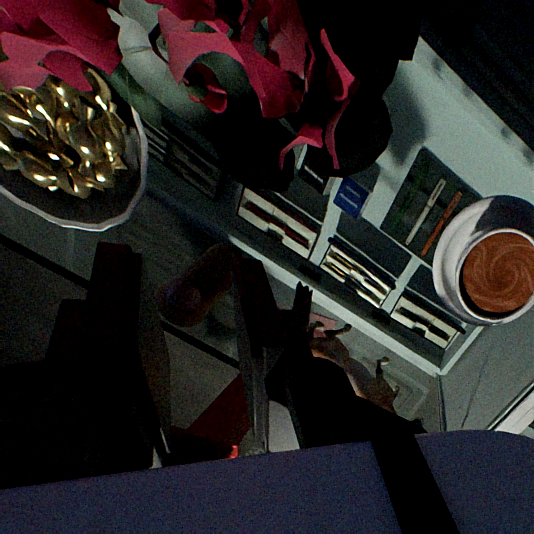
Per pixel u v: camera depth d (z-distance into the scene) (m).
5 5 0.138
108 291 0.063
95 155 0.330
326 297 0.823
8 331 1.554
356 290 0.861
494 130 0.629
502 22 0.949
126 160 0.380
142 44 0.213
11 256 1.368
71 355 0.062
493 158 0.700
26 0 0.147
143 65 0.222
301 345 0.082
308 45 0.160
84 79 0.191
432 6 0.219
